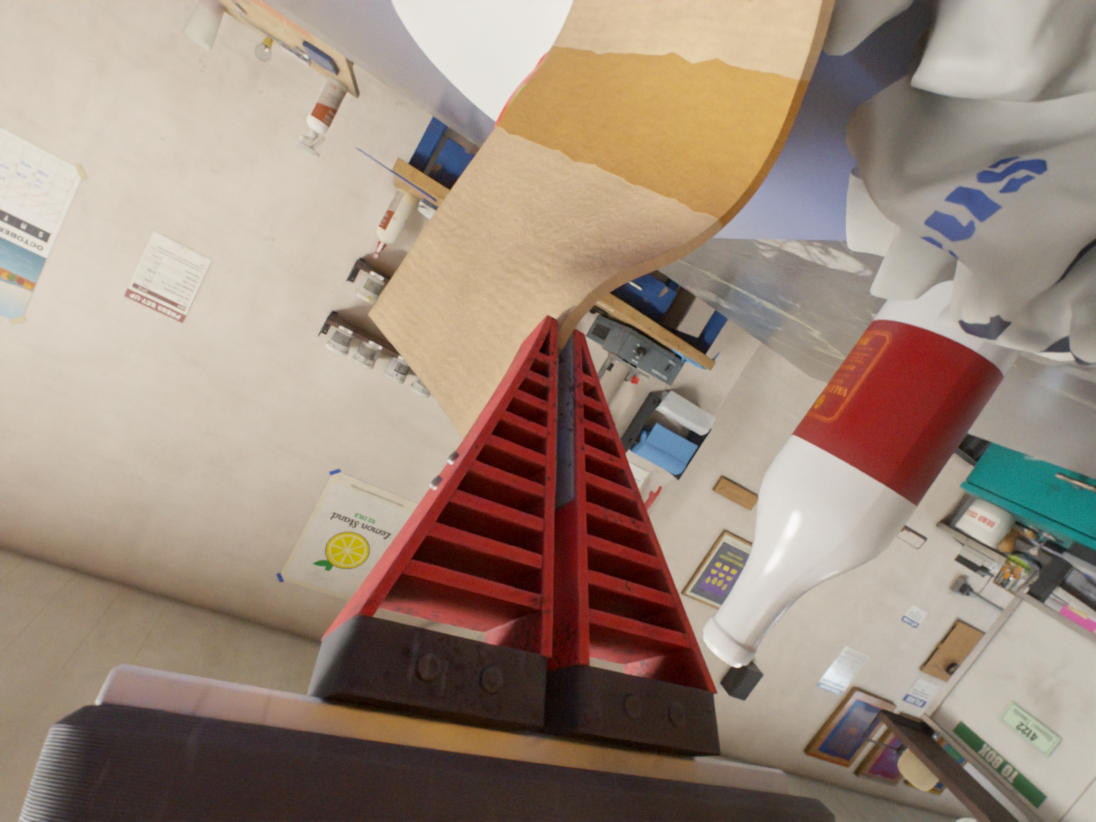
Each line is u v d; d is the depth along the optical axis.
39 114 1.759
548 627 0.106
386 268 2.169
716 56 0.171
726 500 2.934
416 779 0.074
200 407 2.156
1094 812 0.967
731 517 2.978
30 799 0.060
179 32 1.784
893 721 1.227
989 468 1.090
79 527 2.180
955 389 0.287
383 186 2.076
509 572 0.117
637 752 0.111
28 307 1.914
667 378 2.099
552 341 0.160
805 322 0.615
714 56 0.172
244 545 2.369
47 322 1.942
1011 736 1.147
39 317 1.931
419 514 0.113
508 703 0.094
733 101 0.168
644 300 1.867
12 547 2.141
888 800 4.254
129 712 0.066
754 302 0.663
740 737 3.571
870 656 3.647
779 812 0.103
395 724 0.090
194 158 1.902
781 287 0.542
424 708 0.088
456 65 0.455
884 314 0.322
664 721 0.109
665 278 2.465
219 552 2.352
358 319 2.202
